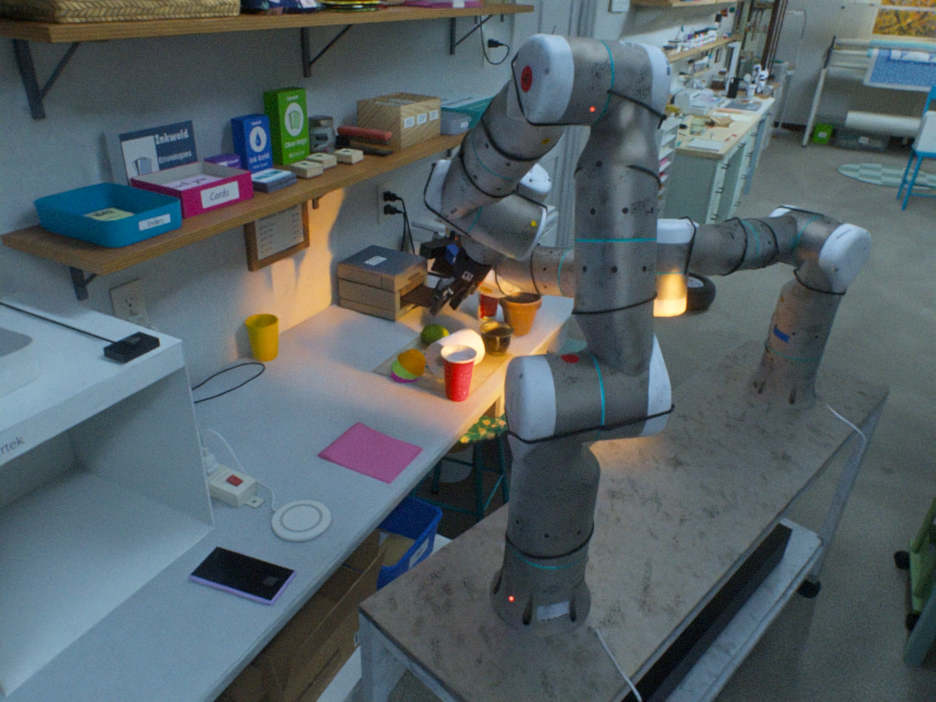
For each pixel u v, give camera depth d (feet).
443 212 3.887
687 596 3.718
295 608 3.470
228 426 4.714
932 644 6.406
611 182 2.793
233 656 3.165
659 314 4.610
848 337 11.958
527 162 3.277
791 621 6.565
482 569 3.820
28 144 3.689
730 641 5.441
